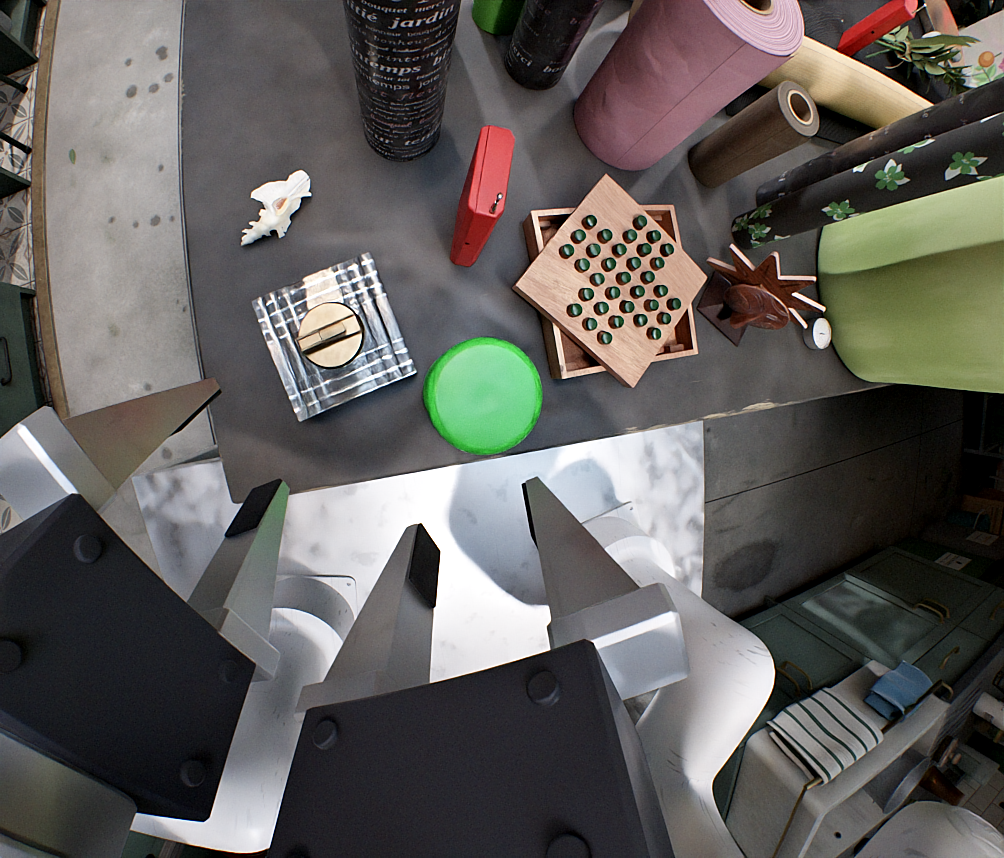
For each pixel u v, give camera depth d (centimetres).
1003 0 33.1
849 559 180.5
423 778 6.0
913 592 136.3
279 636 35.6
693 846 20.5
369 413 34.5
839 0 36.7
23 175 78.6
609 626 8.6
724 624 29.3
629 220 32.1
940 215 26.5
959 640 102.0
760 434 150.8
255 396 32.1
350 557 45.1
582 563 11.1
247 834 18.4
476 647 50.5
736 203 38.5
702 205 37.7
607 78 26.5
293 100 28.1
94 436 8.7
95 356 96.4
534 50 27.1
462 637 49.8
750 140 28.7
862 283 36.4
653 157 32.7
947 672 92.5
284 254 30.7
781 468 156.6
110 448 9.1
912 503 189.6
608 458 49.9
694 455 52.6
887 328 35.3
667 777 25.6
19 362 80.2
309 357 28.3
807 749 81.1
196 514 40.5
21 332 80.9
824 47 30.3
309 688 10.3
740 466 151.0
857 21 37.9
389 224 32.1
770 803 85.1
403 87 21.3
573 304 31.6
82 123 80.9
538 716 6.3
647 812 5.4
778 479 157.2
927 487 192.0
